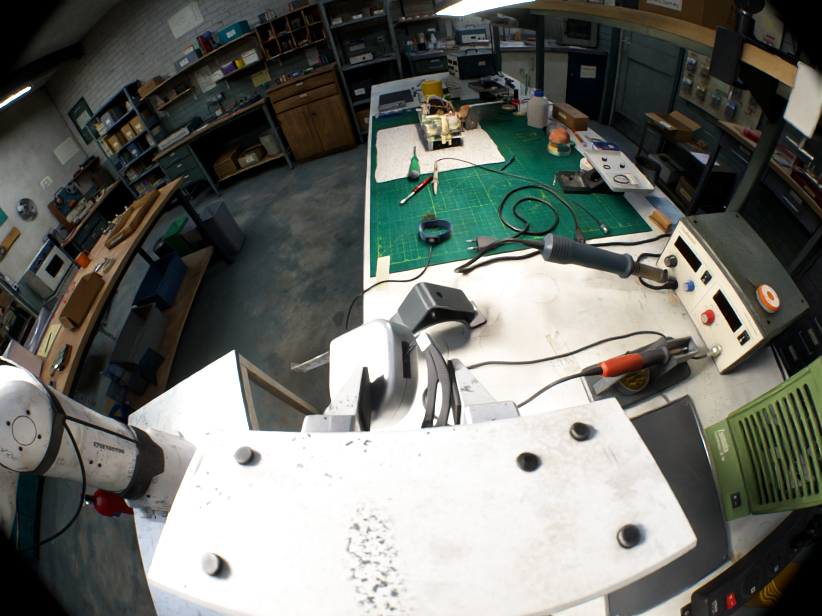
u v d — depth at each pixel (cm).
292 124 250.6
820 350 48.9
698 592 14.4
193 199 318.6
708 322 31.2
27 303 151.7
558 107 81.7
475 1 28.4
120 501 80.4
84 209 224.7
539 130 80.7
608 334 40.0
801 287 59.9
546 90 237.5
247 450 7.1
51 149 164.4
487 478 6.5
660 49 136.8
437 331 45.8
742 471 19.7
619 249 48.8
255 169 319.2
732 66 13.5
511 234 54.8
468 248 53.3
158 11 137.5
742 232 30.5
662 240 48.2
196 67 209.2
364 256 58.4
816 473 8.1
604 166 57.1
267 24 193.7
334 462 7.1
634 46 162.4
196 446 42.1
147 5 125.1
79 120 186.5
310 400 133.5
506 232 55.4
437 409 38.8
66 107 161.8
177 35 170.1
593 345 39.2
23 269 146.6
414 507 6.0
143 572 79.0
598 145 70.7
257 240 220.0
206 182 332.4
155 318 144.5
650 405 32.4
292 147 271.4
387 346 14.1
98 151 235.0
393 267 54.8
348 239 196.4
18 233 135.1
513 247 52.8
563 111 79.8
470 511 5.8
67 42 89.4
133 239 112.5
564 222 54.6
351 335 16.3
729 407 27.8
